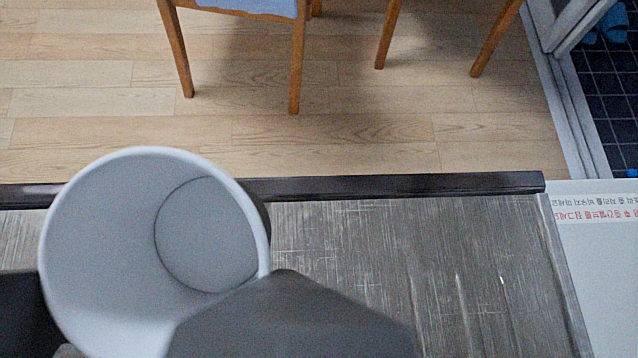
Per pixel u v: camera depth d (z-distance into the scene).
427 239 0.370
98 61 1.410
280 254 0.355
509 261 0.368
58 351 0.481
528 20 1.625
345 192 0.376
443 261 0.364
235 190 0.107
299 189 0.373
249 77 1.431
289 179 0.376
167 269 0.163
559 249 0.370
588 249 0.401
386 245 0.365
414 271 0.359
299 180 0.376
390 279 0.354
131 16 1.492
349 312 0.051
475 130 1.419
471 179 0.390
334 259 0.357
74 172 1.256
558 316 0.353
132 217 0.146
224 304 0.056
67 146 1.285
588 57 1.581
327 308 0.054
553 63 1.552
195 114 1.361
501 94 1.485
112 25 1.471
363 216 0.374
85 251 0.125
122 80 1.389
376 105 1.427
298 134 1.362
